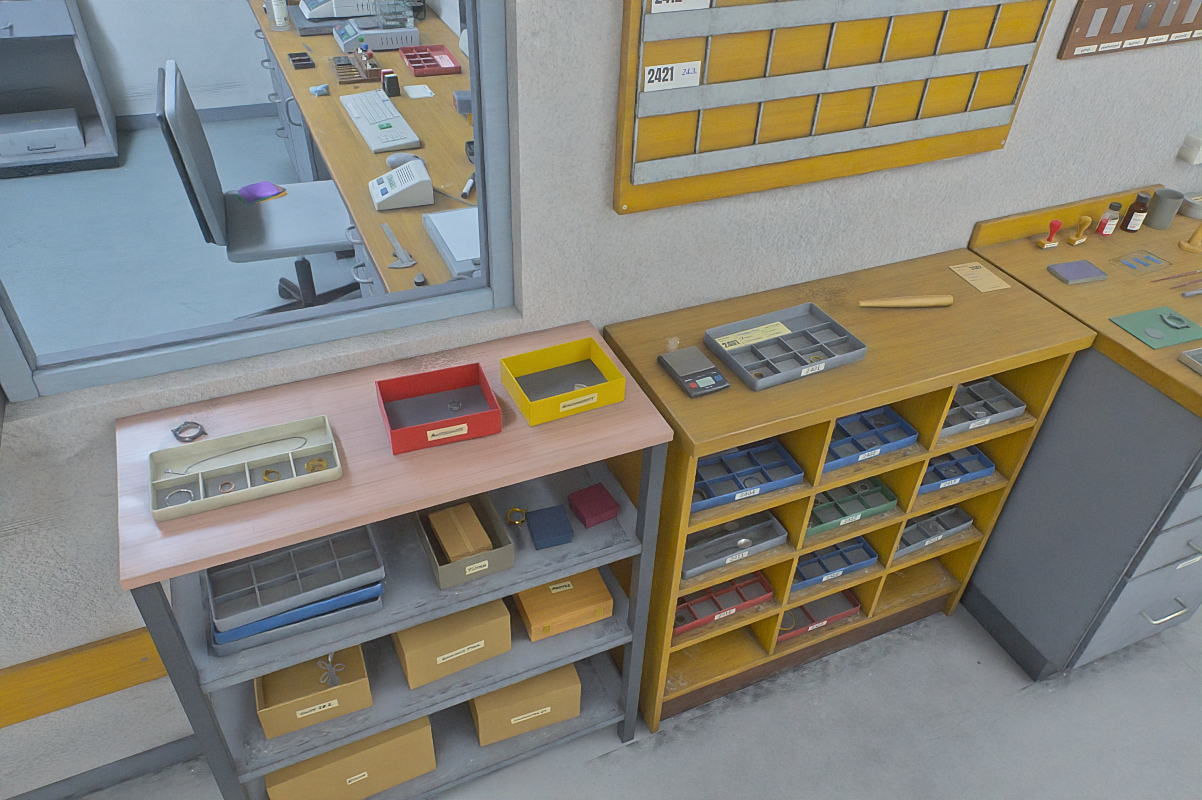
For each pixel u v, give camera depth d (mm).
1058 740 2026
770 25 1395
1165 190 2072
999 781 1942
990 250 1961
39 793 1776
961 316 1742
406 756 1704
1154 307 1796
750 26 1381
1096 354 1763
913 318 1729
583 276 1581
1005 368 1654
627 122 1399
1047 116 1837
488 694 1779
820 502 1889
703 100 1425
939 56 1575
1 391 1326
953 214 1896
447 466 1313
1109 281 1872
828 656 2171
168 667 1254
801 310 1709
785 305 1747
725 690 2055
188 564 1153
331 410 1403
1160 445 1683
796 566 1964
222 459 1299
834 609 2116
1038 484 1973
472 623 1587
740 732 2001
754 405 1492
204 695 1333
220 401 1409
